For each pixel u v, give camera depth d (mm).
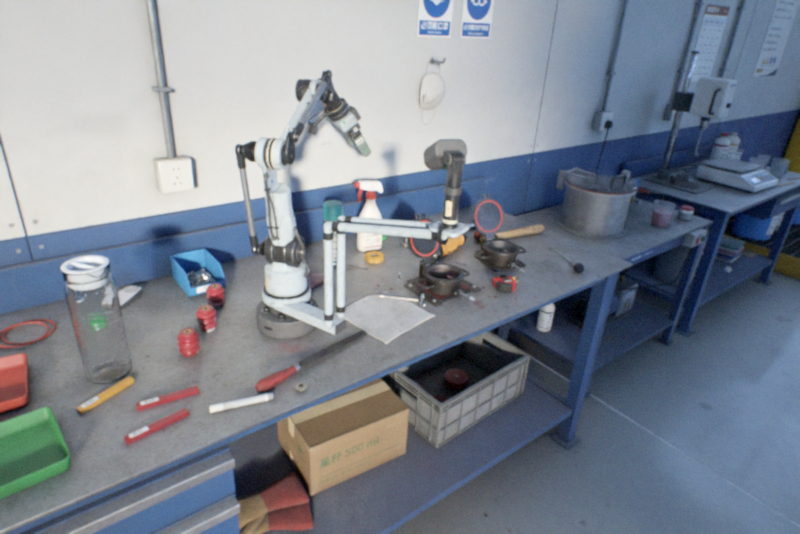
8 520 821
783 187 3098
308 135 1728
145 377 1149
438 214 2191
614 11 2472
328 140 1781
